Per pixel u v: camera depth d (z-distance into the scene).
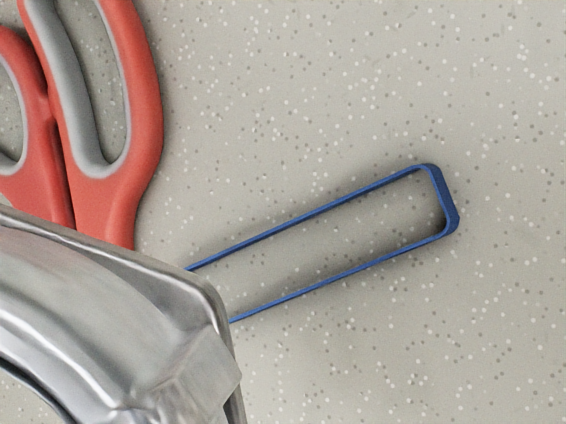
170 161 0.304
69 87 0.308
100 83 0.314
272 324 0.292
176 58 0.301
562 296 0.254
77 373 0.113
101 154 0.313
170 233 0.306
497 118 0.258
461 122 0.262
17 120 0.330
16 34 0.321
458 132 0.263
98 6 0.298
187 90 0.300
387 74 0.270
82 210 0.307
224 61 0.293
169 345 0.133
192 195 0.302
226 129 0.294
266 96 0.288
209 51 0.295
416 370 0.273
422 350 0.272
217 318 0.155
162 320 0.141
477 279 0.263
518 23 0.254
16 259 0.121
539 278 0.256
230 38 0.292
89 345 0.114
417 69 0.267
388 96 0.271
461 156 0.263
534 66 0.253
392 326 0.275
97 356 0.114
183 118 0.301
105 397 0.113
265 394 0.295
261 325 0.294
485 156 0.260
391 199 0.273
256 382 0.296
